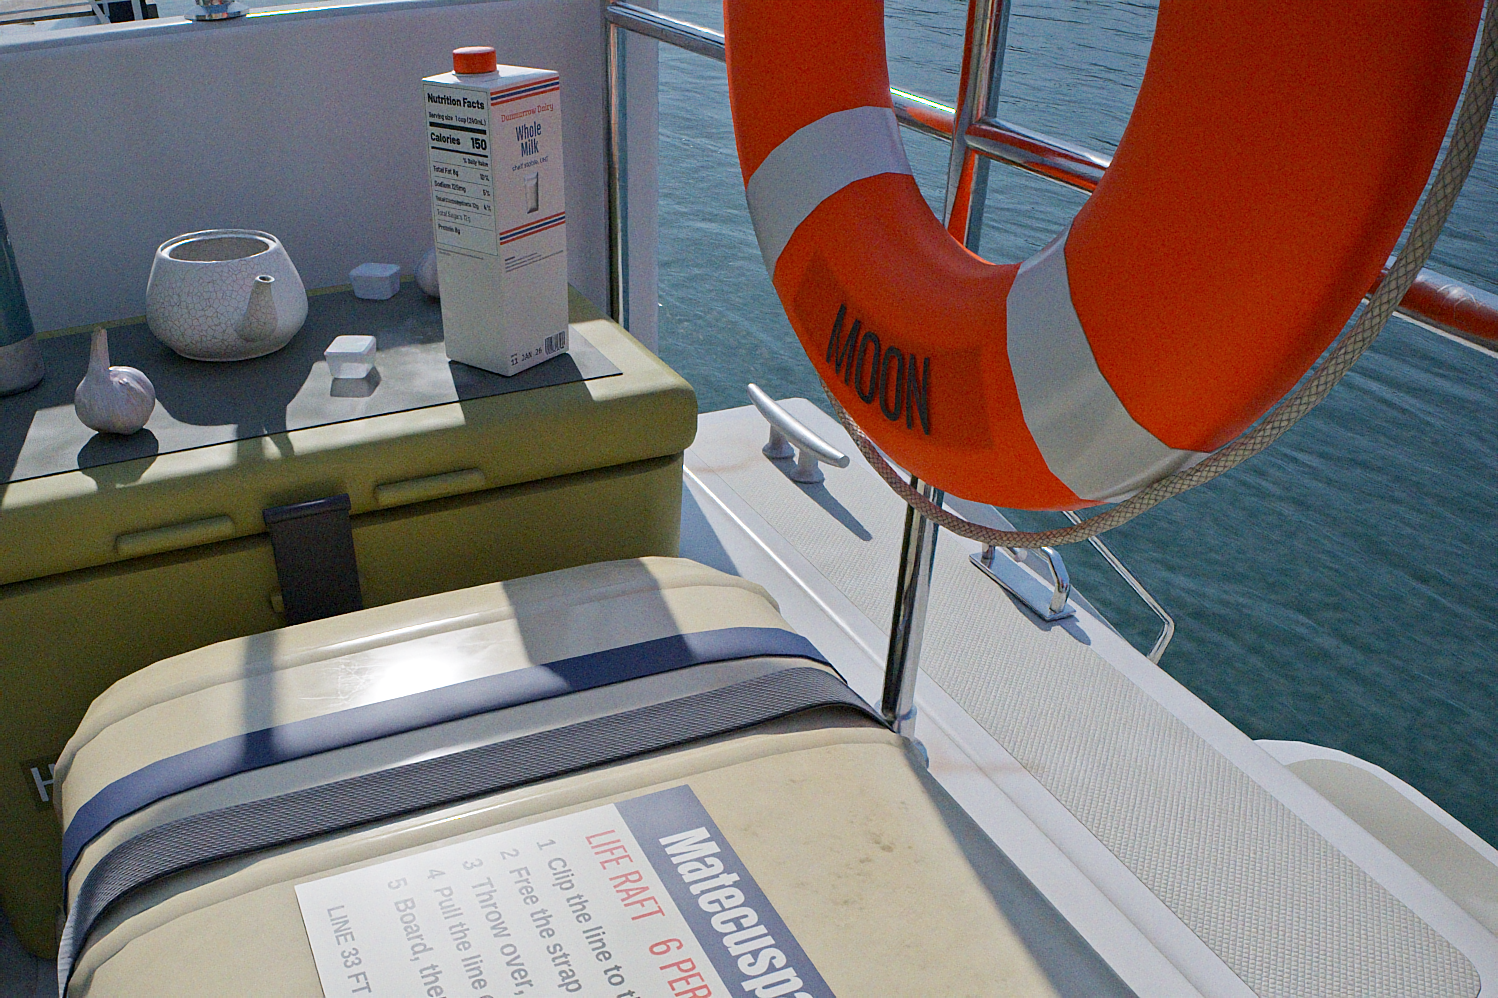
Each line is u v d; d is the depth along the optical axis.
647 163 1.325
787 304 0.783
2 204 1.140
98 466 0.877
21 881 1.006
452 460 0.919
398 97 1.205
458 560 0.969
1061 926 0.587
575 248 1.352
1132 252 0.499
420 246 1.295
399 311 1.105
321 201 1.236
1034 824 0.964
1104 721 1.057
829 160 0.717
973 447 0.635
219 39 1.124
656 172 1.338
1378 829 2.143
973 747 1.037
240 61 1.141
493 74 0.882
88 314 1.221
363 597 0.959
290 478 0.885
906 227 0.694
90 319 1.224
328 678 0.737
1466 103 0.385
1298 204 0.433
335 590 0.921
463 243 0.931
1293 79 0.414
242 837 0.625
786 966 0.548
